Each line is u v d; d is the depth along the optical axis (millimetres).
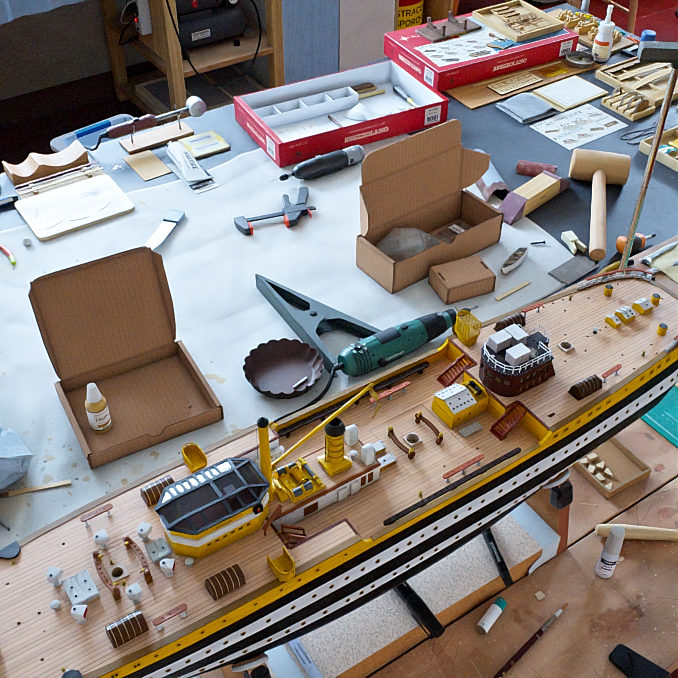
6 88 3409
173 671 848
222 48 3259
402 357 1452
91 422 1309
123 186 1811
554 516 1128
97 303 1354
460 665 1046
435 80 2090
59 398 1359
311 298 1515
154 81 3534
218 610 829
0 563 864
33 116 3531
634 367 1068
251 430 990
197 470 949
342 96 2071
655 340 1104
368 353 1395
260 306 1542
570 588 1121
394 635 1031
